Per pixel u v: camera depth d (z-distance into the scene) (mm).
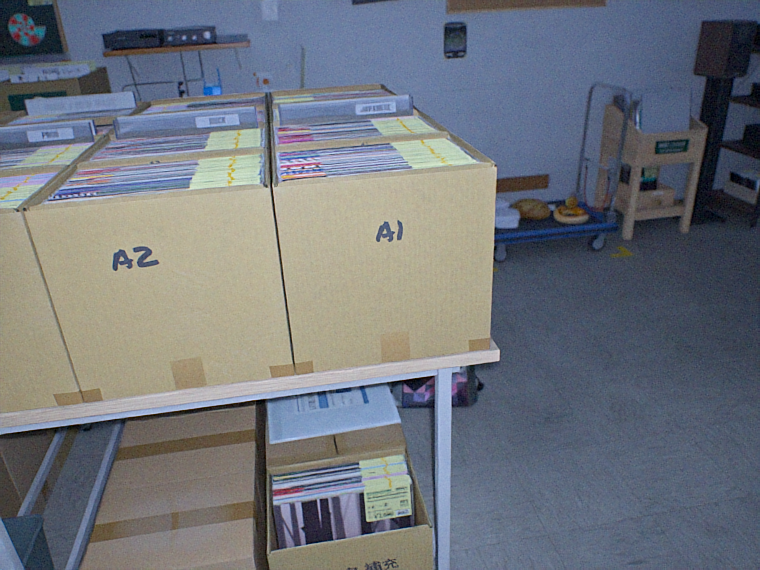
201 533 1238
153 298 909
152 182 938
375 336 1005
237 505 1302
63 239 848
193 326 940
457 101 3321
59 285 875
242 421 1566
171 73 3013
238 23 2967
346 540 1210
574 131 3514
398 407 2120
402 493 1360
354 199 896
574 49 3306
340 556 1225
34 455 1736
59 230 841
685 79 3490
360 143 1101
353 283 956
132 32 2637
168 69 3003
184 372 972
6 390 933
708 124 3407
